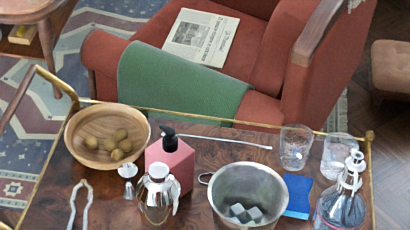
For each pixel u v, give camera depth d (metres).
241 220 1.347
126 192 1.394
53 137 2.572
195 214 1.382
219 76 1.958
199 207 1.396
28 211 1.365
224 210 1.370
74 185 1.421
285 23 1.795
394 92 2.633
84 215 1.353
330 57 1.898
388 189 2.485
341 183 1.156
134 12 3.215
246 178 1.337
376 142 2.663
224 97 1.910
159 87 1.984
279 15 1.797
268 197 1.336
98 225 1.348
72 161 1.471
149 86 2.002
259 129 1.893
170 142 1.309
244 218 1.344
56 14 2.908
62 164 1.463
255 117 1.889
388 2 3.415
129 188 1.390
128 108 1.519
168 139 1.313
